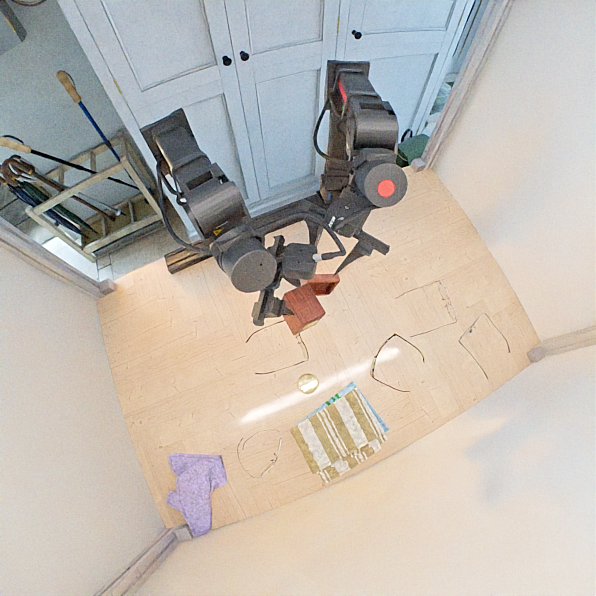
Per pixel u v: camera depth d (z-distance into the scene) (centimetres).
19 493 32.8
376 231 92.9
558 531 19.4
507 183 72.1
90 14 54.2
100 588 36.1
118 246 179.9
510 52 50.3
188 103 97.2
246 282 38.0
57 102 102.0
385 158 38.8
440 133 83.6
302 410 77.1
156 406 77.4
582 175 49.4
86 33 58.2
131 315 85.6
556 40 39.0
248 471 72.2
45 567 29.3
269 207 179.7
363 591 26.0
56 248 184.3
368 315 84.7
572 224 57.1
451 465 48.7
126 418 76.2
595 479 22.1
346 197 45.6
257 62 92.5
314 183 177.8
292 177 166.1
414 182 99.2
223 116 110.5
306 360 81.1
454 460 50.0
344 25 87.9
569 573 14.4
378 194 38.5
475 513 30.8
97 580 36.7
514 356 79.8
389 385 78.6
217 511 68.6
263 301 48.8
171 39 73.0
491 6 44.5
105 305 86.7
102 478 54.8
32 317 54.3
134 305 86.6
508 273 85.9
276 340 82.9
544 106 50.3
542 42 42.0
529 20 41.4
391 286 87.2
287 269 42.6
